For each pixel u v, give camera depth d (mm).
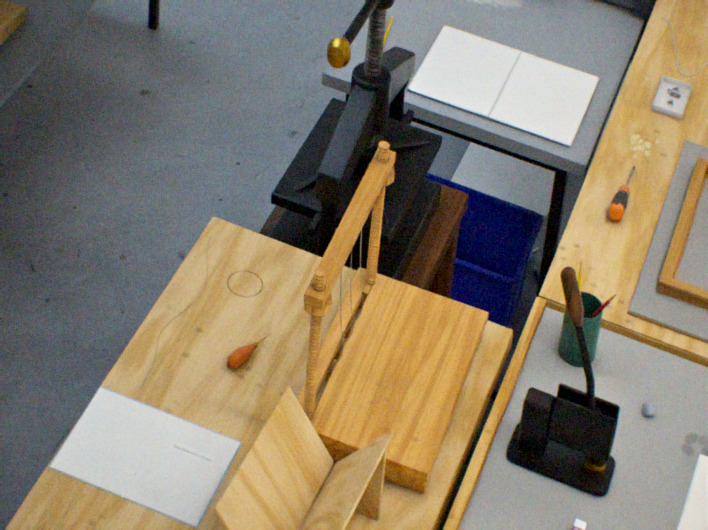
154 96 5777
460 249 4790
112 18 6094
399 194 3850
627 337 3580
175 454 3185
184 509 3089
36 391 4703
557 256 3747
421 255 3985
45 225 5221
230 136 5661
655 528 3190
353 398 3271
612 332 3583
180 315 3468
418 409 3270
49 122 5603
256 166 5558
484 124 4182
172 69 5905
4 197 5296
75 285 5038
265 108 5800
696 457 3340
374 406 3262
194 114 5728
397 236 3935
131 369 3338
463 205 4146
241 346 3422
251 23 6174
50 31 5419
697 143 4126
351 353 3363
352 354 3361
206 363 3375
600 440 3210
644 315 3622
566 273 3107
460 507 3157
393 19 4483
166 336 3418
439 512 3165
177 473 3151
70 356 4818
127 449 3181
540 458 3273
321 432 3196
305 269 3617
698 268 3760
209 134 5656
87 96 5733
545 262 4313
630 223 3864
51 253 5130
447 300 3512
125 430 3215
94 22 6062
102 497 3090
